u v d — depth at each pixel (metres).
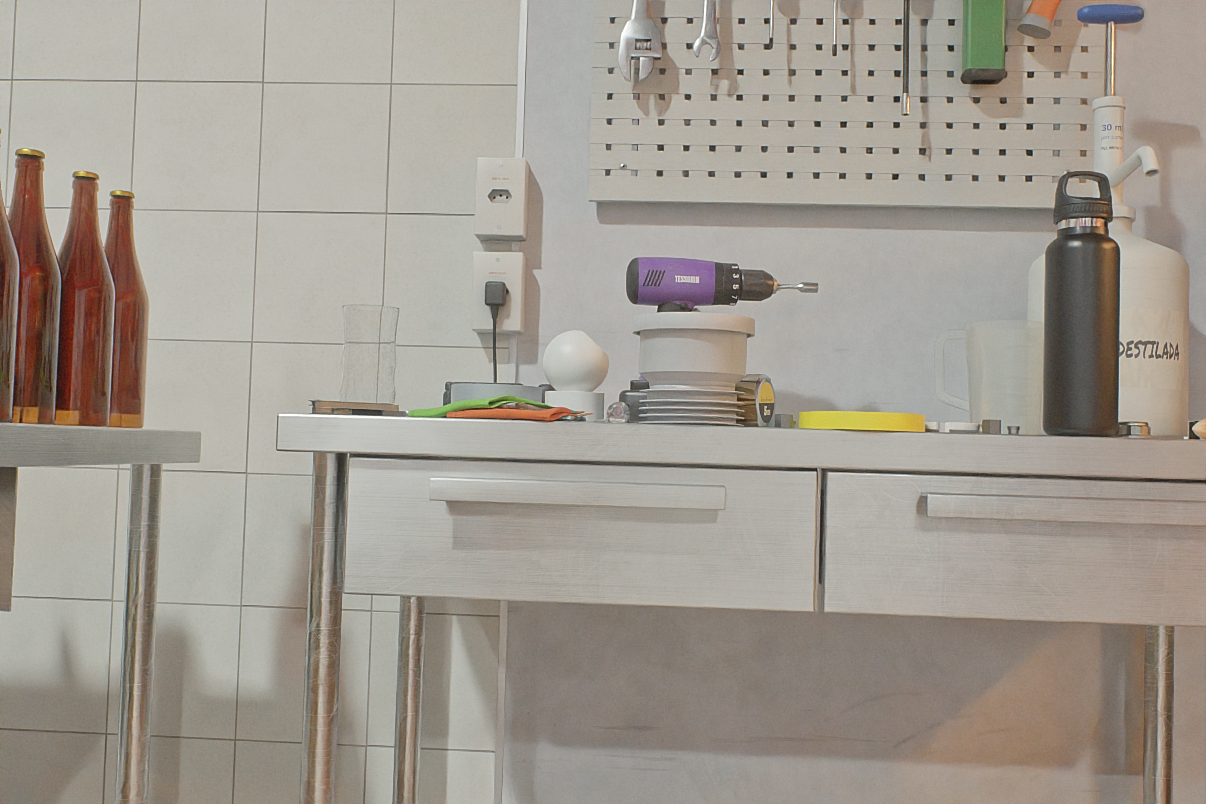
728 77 1.765
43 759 1.821
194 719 1.808
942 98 1.744
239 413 1.824
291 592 1.807
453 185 1.818
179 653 1.814
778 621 1.758
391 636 1.794
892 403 1.761
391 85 1.831
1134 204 1.750
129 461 1.320
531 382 1.797
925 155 1.741
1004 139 1.735
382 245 1.821
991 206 1.733
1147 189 1.750
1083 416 1.205
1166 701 1.642
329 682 1.280
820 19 1.792
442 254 1.814
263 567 1.811
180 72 1.853
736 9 1.769
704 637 1.764
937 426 1.267
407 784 1.706
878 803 1.738
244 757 1.801
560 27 1.817
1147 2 1.762
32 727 1.824
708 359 1.251
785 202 1.752
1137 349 1.507
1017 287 1.756
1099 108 1.612
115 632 1.822
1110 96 1.602
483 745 1.778
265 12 1.848
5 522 1.219
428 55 1.829
